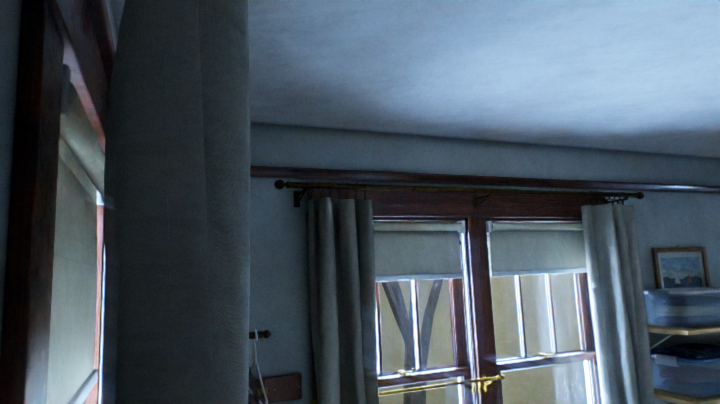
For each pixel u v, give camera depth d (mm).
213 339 417
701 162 3250
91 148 749
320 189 2219
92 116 790
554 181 2729
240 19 505
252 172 2124
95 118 800
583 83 1865
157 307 330
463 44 1504
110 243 349
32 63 447
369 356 2024
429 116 2185
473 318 2429
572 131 2521
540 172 2733
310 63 1595
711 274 3124
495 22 1378
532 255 2642
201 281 340
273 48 1481
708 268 3122
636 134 2629
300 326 2116
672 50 1607
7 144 417
